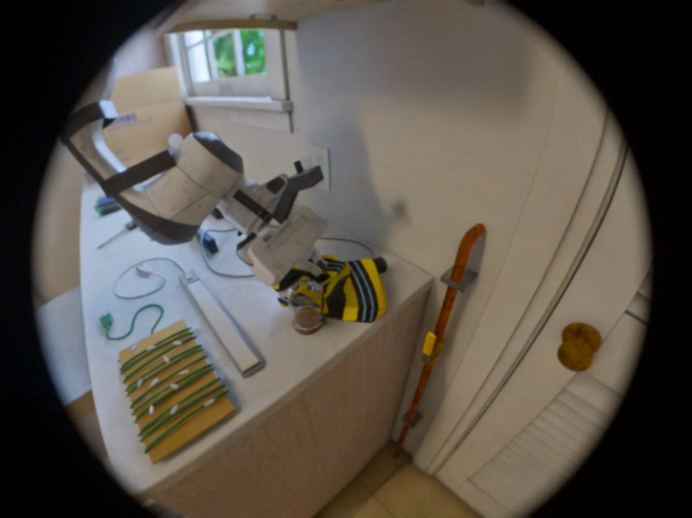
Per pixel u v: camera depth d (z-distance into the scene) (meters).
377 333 0.507
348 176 0.658
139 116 1.099
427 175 0.498
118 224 0.824
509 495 0.700
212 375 0.387
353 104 0.552
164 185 0.349
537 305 0.427
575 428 0.467
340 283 0.496
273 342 0.450
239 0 0.342
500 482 0.710
